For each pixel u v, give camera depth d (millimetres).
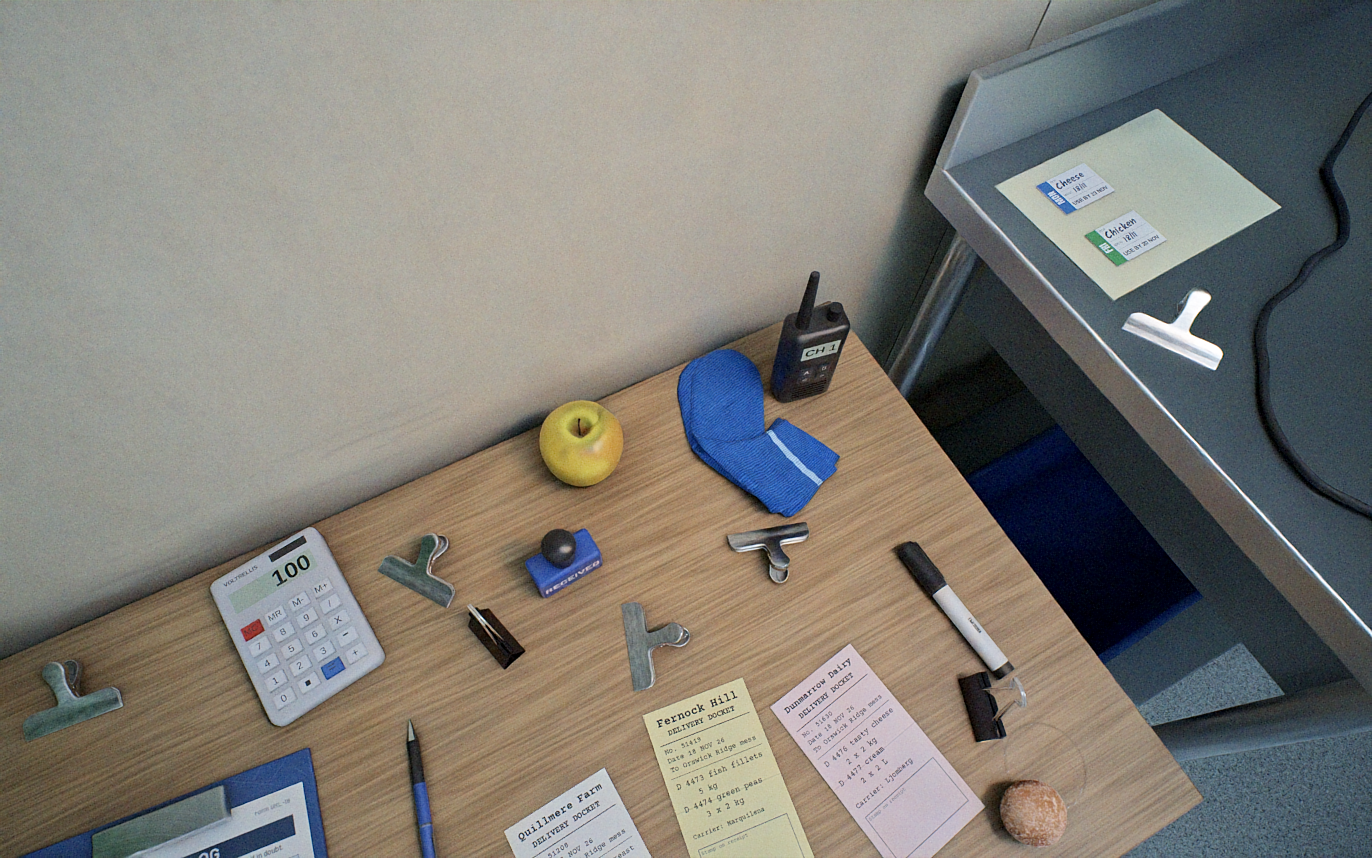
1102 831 613
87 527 618
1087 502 1292
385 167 480
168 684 661
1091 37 663
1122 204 706
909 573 711
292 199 468
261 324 534
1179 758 805
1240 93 778
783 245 763
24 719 648
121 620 687
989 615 693
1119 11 708
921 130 714
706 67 536
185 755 635
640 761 636
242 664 670
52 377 489
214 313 508
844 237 804
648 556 717
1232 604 714
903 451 769
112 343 490
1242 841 1268
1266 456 589
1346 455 590
